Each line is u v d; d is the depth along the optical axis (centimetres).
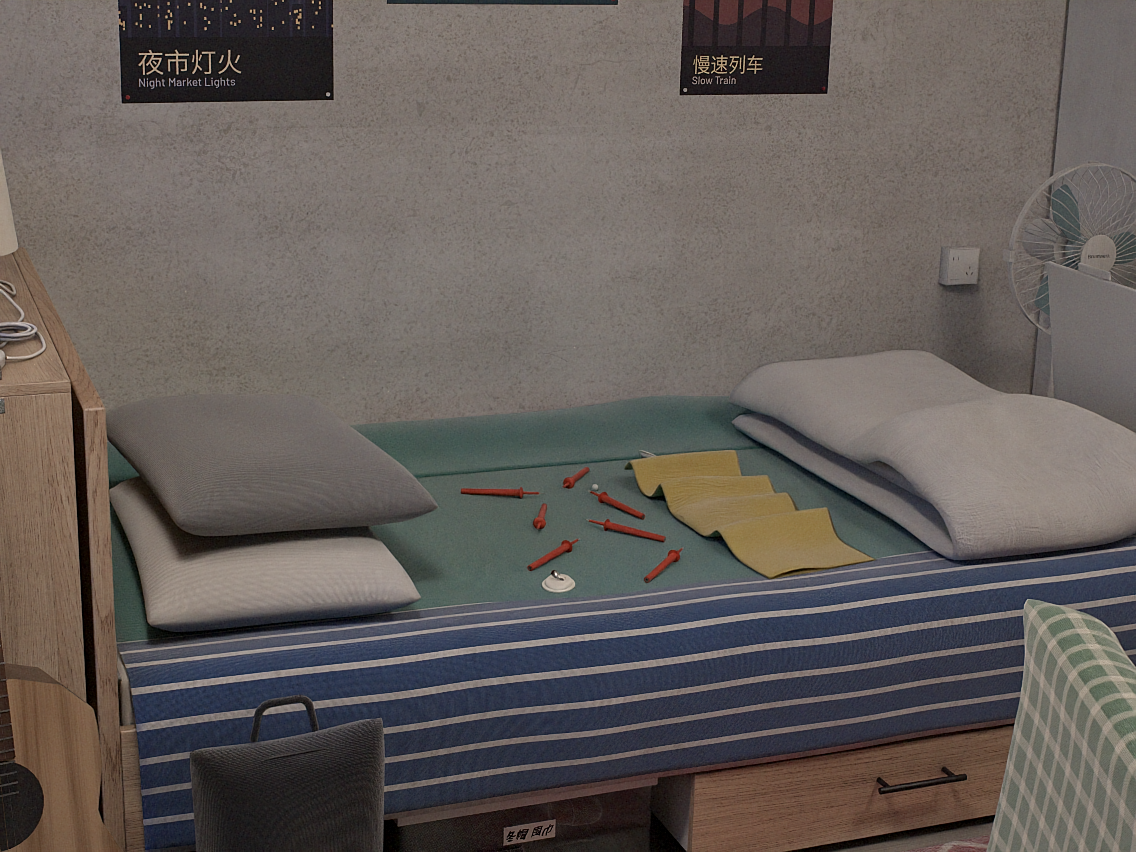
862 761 313.0
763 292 419.7
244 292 376.9
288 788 252.9
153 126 361.5
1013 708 320.7
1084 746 133.1
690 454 358.8
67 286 363.8
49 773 235.1
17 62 349.2
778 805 309.1
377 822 260.3
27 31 348.3
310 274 380.8
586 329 406.4
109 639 259.4
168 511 283.8
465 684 281.2
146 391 375.1
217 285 374.5
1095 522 321.7
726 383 422.6
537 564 311.2
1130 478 324.6
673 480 343.4
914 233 429.8
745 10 399.5
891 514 333.8
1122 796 124.4
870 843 320.3
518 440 378.8
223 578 277.5
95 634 258.5
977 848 318.3
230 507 278.4
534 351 403.4
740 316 419.2
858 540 329.8
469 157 386.3
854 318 430.1
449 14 376.6
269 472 284.6
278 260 377.6
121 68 356.2
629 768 295.6
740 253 415.0
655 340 413.2
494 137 387.1
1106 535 323.0
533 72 386.3
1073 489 323.9
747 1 399.1
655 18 392.8
